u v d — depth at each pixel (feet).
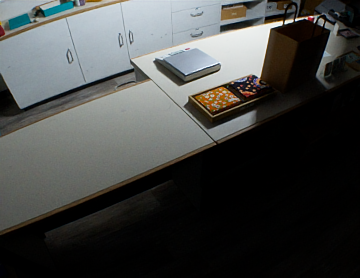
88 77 8.251
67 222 5.240
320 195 5.939
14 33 5.946
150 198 6.092
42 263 4.135
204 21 8.837
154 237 5.463
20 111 8.186
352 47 4.988
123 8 7.060
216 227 5.576
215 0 8.340
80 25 6.822
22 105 7.687
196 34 8.976
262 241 5.299
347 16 5.957
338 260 4.797
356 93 5.292
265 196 6.021
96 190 2.929
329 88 4.012
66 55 7.299
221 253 5.176
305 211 5.695
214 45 4.861
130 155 3.241
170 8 7.775
